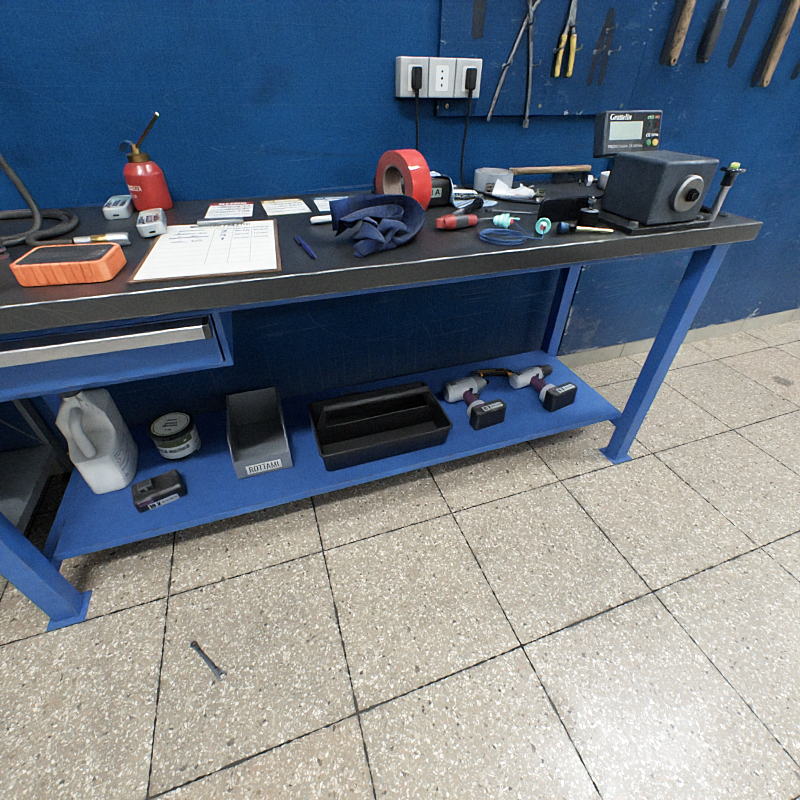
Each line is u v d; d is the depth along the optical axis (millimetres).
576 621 1012
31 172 922
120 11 827
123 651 946
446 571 1111
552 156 1302
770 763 803
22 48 813
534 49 1095
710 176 834
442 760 801
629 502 1302
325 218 880
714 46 1218
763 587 1086
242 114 986
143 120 934
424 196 853
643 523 1240
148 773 780
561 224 834
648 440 1530
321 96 1016
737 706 876
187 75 914
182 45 884
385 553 1151
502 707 870
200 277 636
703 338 2128
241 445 1235
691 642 976
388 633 984
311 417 1225
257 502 1075
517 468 1411
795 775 789
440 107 1101
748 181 1608
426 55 1038
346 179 1143
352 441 1256
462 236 828
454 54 1042
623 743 825
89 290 596
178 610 1020
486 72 1089
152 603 1033
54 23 808
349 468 1174
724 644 974
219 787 766
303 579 1088
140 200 922
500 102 1143
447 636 981
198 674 911
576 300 1672
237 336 1304
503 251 760
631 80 1228
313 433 1179
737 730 844
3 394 663
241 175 1057
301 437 1273
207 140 992
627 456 1456
